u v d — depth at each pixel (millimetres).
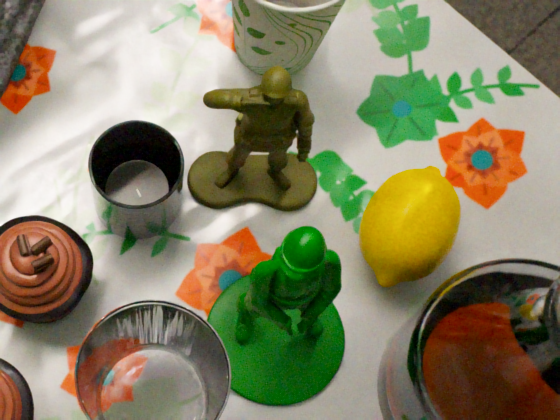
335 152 672
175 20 708
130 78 697
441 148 669
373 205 618
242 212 663
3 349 646
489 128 671
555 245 645
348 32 697
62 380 638
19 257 600
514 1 1633
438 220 600
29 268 597
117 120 688
